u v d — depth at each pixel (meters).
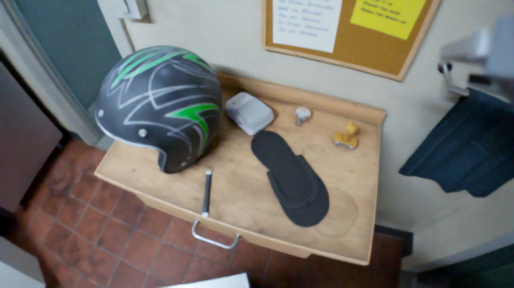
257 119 0.633
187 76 0.456
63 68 1.298
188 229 1.422
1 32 0.890
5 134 1.176
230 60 0.688
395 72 0.526
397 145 0.737
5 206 1.226
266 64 0.660
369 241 0.492
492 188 0.584
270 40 0.578
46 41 1.125
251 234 0.522
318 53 0.563
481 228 0.710
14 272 0.919
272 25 0.542
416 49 0.458
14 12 0.905
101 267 1.276
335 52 0.545
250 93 0.742
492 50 0.142
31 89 1.361
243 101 0.671
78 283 1.209
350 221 0.521
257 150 0.625
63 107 1.415
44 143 1.495
